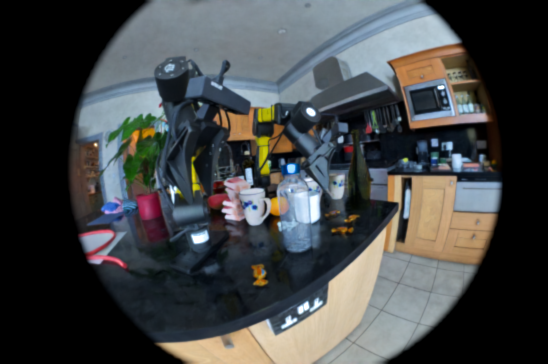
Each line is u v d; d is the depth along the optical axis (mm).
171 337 64
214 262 262
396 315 464
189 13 887
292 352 223
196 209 270
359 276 375
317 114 344
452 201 673
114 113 1525
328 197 705
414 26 814
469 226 487
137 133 2653
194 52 1720
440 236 738
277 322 172
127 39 647
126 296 82
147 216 482
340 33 1680
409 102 1126
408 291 617
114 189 1611
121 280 110
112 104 1449
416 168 1070
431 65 761
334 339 367
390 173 1185
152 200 515
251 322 136
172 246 305
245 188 516
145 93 1941
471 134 693
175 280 180
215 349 116
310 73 2735
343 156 2558
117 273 120
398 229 1150
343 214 471
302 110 328
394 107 1538
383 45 1361
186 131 162
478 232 384
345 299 342
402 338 256
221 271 234
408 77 1048
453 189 669
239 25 1418
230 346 111
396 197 1163
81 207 861
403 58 987
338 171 1811
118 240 246
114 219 409
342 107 1984
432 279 578
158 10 567
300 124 348
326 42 1961
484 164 488
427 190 895
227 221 512
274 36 1795
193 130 162
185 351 79
